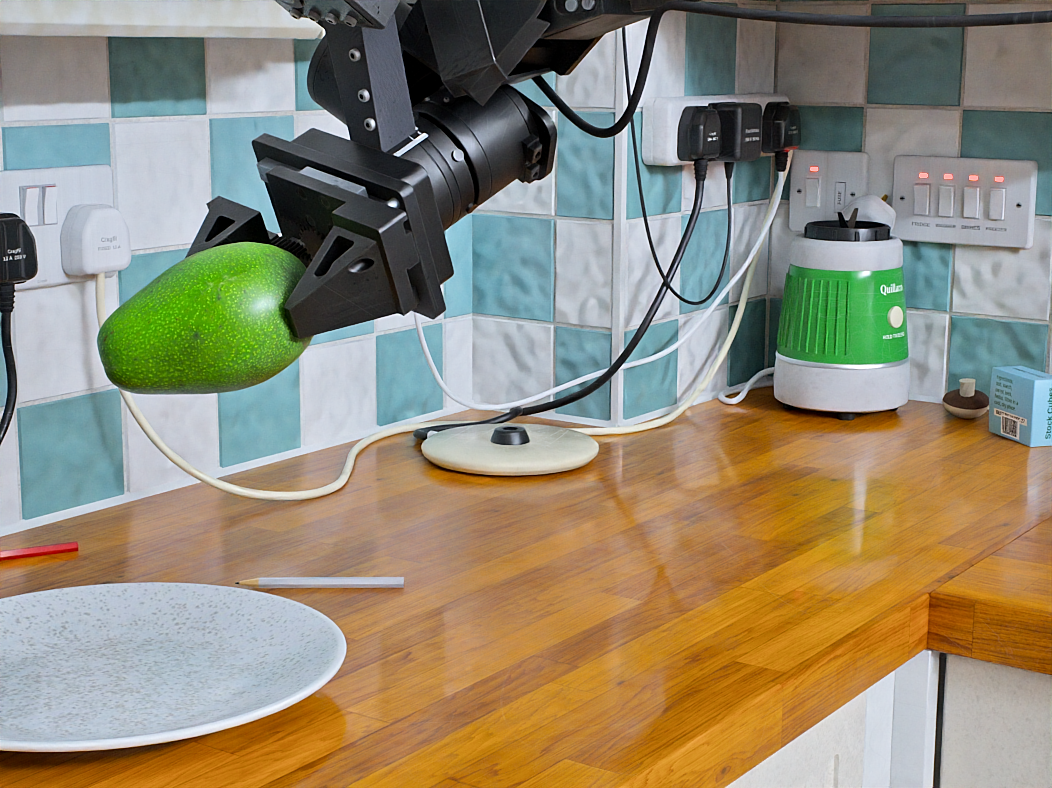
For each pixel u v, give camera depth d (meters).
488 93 0.809
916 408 1.779
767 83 1.845
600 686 1.005
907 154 1.789
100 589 1.095
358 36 0.787
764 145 1.779
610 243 1.652
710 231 1.784
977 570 1.233
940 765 1.243
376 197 0.783
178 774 0.882
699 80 1.729
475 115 0.835
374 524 1.338
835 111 1.826
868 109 1.804
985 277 1.763
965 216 1.751
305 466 1.518
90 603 1.083
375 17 0.762
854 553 1.272
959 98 1.750
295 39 1.502
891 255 1.703
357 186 0.782
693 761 0.930
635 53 1.628
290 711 0.965
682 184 1.730
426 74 0.856
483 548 1.277
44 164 1.299
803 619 1.125
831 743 1.127
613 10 0.783
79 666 1.007
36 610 1.069
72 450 1.353
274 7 1.253
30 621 1.058
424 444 1.540
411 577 1.207
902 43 1.773
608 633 1.095
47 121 1.299
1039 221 1.723
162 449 1.350
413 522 1.344
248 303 0.759
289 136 1.509
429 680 1.013
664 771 0.905
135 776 0.879
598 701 0.983
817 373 1.709
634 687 1.004
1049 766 1.175
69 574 1.209
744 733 0.977
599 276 1.665
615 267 1.652
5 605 1.066
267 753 0.908
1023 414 1.616
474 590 1.179
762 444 1.614
